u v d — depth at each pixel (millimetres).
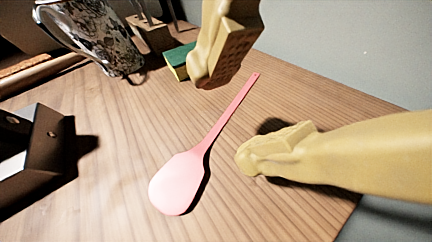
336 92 135
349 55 135
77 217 91
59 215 92
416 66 107
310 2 135
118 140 127
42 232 87
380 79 128
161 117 139
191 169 96
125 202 93
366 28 116
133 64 197
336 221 76
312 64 168
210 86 65
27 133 105
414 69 109
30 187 99
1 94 187
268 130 117
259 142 56
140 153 116
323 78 150
